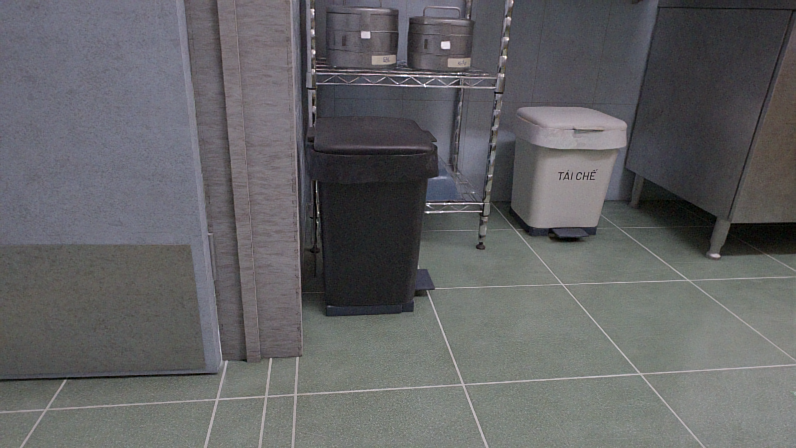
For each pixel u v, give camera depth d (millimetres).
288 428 957
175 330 1028
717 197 1646
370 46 1518
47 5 788
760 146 1504
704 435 985
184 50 849
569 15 1892
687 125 1775
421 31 1541
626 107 2061
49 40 807
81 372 1045
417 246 1256
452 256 1648
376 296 1291
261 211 1006
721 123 1625
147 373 1062
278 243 1037
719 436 984
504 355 1187
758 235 1920
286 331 1119
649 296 1466
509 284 1495
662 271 1614
